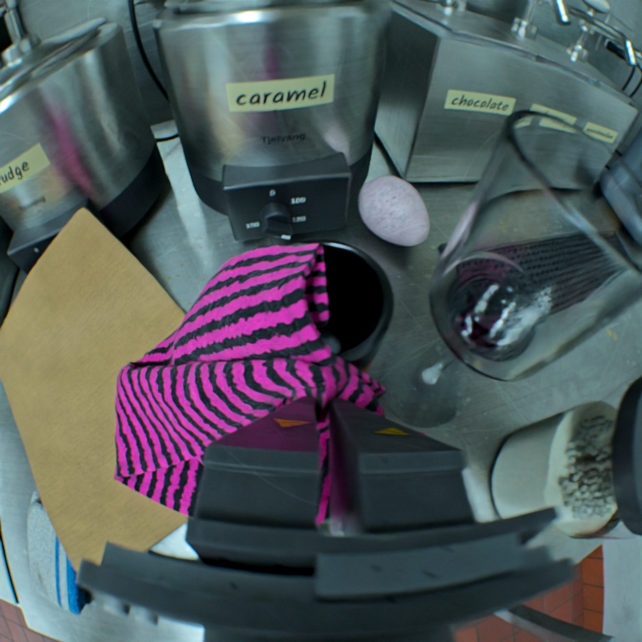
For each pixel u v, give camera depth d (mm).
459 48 206
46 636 557
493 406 257
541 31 338
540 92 244
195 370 187
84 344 262
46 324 252
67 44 134
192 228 331
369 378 186
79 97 172
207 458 66
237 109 204
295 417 107
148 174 302
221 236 326
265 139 230
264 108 204
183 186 361
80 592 157
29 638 506
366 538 52
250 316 169
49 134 171
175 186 361
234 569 59
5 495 190
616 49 295
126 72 211
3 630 457
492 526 53
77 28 150
